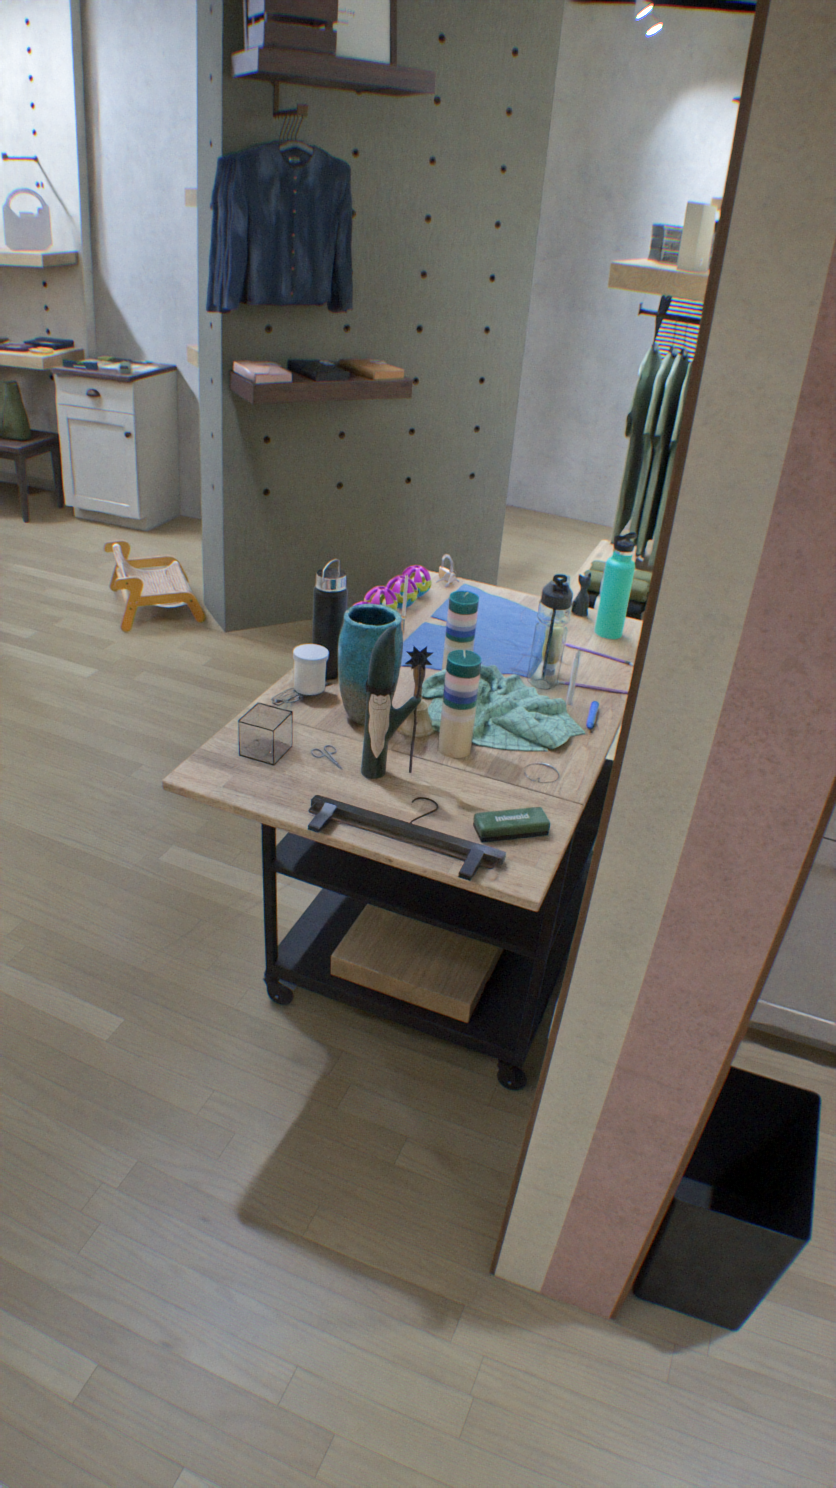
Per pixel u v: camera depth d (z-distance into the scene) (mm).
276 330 3624
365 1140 2082
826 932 2159
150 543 5129
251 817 1632
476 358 4117
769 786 1087
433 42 3292
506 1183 2013
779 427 895
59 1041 2229
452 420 4227
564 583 1981
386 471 4204
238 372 3550
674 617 1034
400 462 4214
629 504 3141
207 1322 1686
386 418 4065
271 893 2206
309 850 2213
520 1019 2246
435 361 4030
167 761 3317
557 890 1882
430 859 1551
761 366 873
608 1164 1521
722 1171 1991
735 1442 1555
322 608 1951
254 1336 1672
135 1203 1885
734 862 1154
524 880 1525
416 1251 1857
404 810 1661
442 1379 1633
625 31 4602
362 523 4285
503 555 5375
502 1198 1980
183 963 2500
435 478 4346
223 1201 1914
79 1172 1931
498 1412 1587
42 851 2835
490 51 3407
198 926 2628
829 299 820
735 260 835
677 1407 1608
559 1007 1385
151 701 3662
